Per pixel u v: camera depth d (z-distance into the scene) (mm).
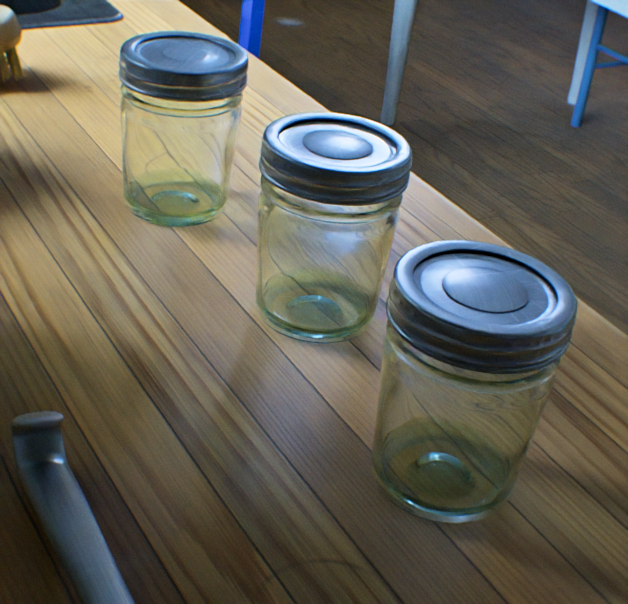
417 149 3130
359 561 444
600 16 3247
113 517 450
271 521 459
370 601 426
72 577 366
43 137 758
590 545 466
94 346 552
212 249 649
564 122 3459
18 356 537
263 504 467
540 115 3486
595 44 3293
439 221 713
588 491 497
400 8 3069
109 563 373
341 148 541
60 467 457
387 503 476
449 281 442
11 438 484
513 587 440
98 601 346
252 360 557
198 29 993
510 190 2965
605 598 439
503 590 438
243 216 689
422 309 419
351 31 4004
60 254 625
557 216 2861
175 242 651
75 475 469
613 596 441
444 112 3406
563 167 3145
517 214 2843
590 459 517
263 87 884
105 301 588
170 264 629
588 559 458
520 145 3248
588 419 545
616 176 3137
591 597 439
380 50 3853
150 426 503
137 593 416
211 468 483
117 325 570
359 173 518
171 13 1026
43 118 786
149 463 481
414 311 422
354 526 462
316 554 445
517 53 4016
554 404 553
